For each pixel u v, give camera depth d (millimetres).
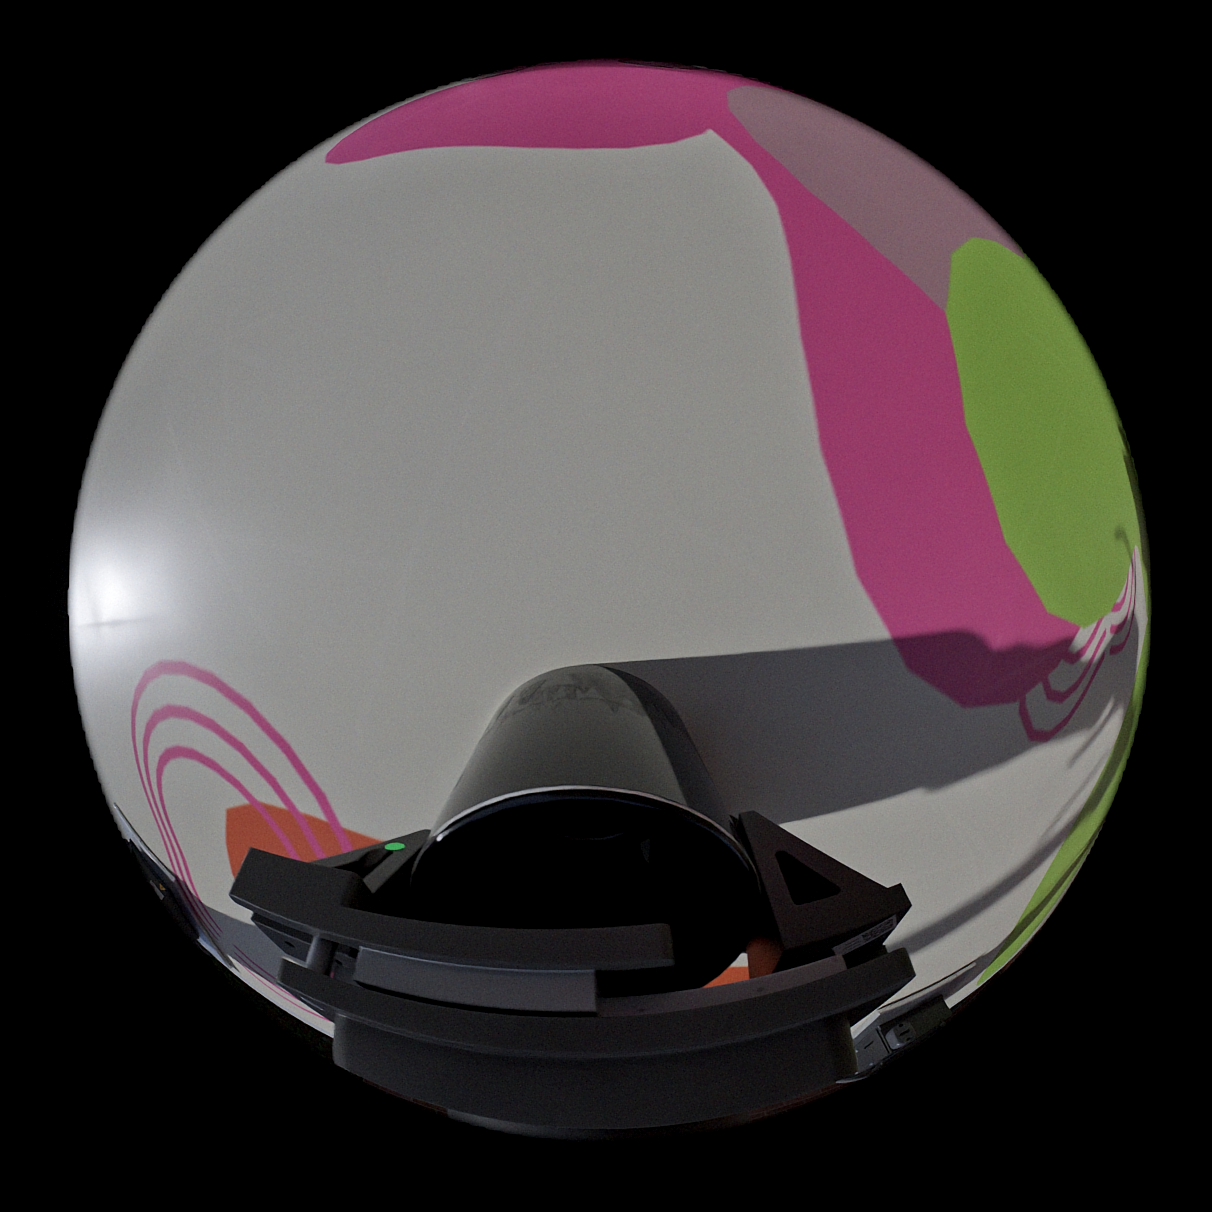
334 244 153
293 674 177
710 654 182
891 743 191
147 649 172
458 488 171
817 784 191
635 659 181
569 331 166
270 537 170
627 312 165
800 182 156
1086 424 175
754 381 170
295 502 169
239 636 174
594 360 167
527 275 161
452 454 170
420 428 168
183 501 165
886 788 194
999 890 217
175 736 179
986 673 189
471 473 171
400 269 158
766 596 180
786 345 168
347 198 148
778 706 186
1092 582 188
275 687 178
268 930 60
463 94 133
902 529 179
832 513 177
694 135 150
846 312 167
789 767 189
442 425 168
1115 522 185
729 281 164
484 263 160
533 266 161
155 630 171
